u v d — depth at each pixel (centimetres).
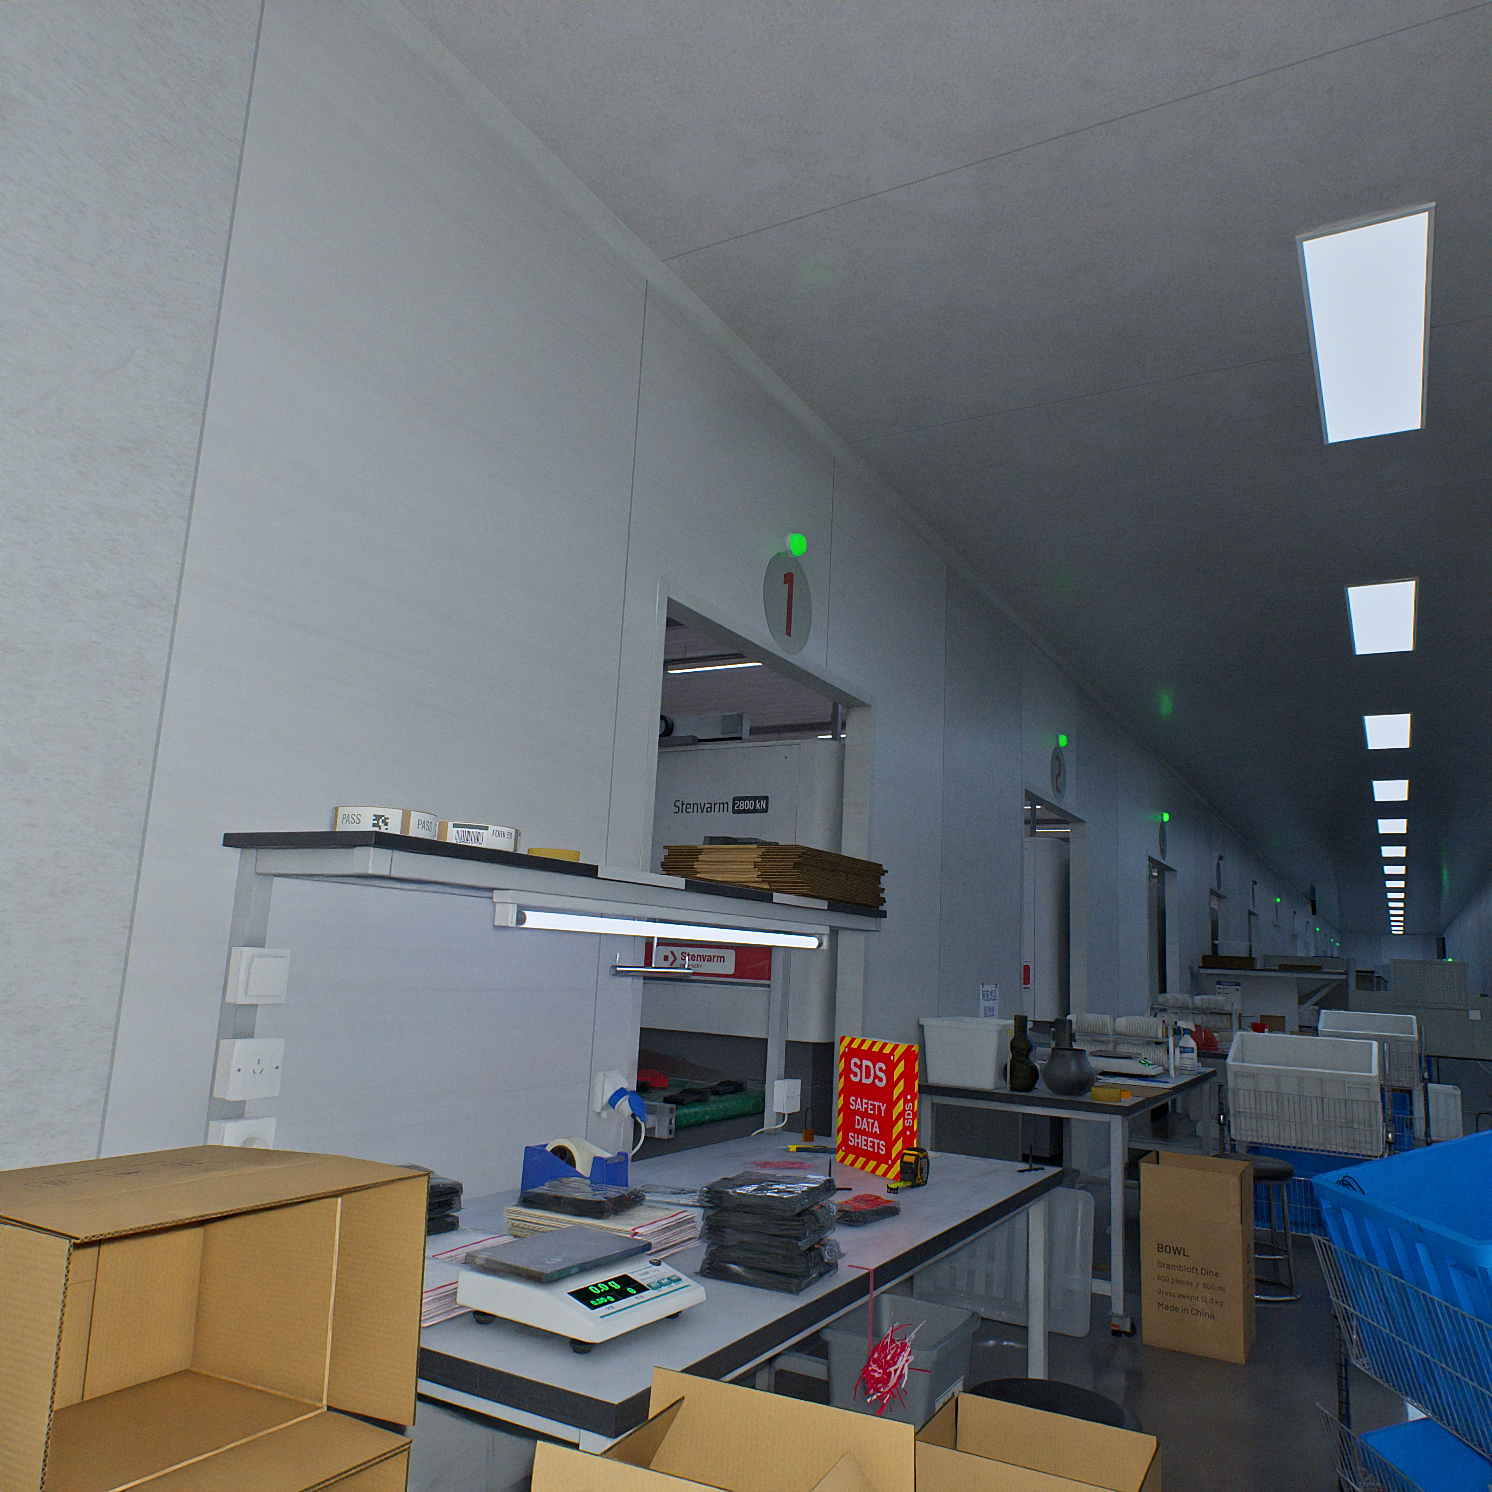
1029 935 741.9
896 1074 269.5
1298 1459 302.9
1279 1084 536.6
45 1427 89.4
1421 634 594.8
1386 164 257.5
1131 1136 764.8
